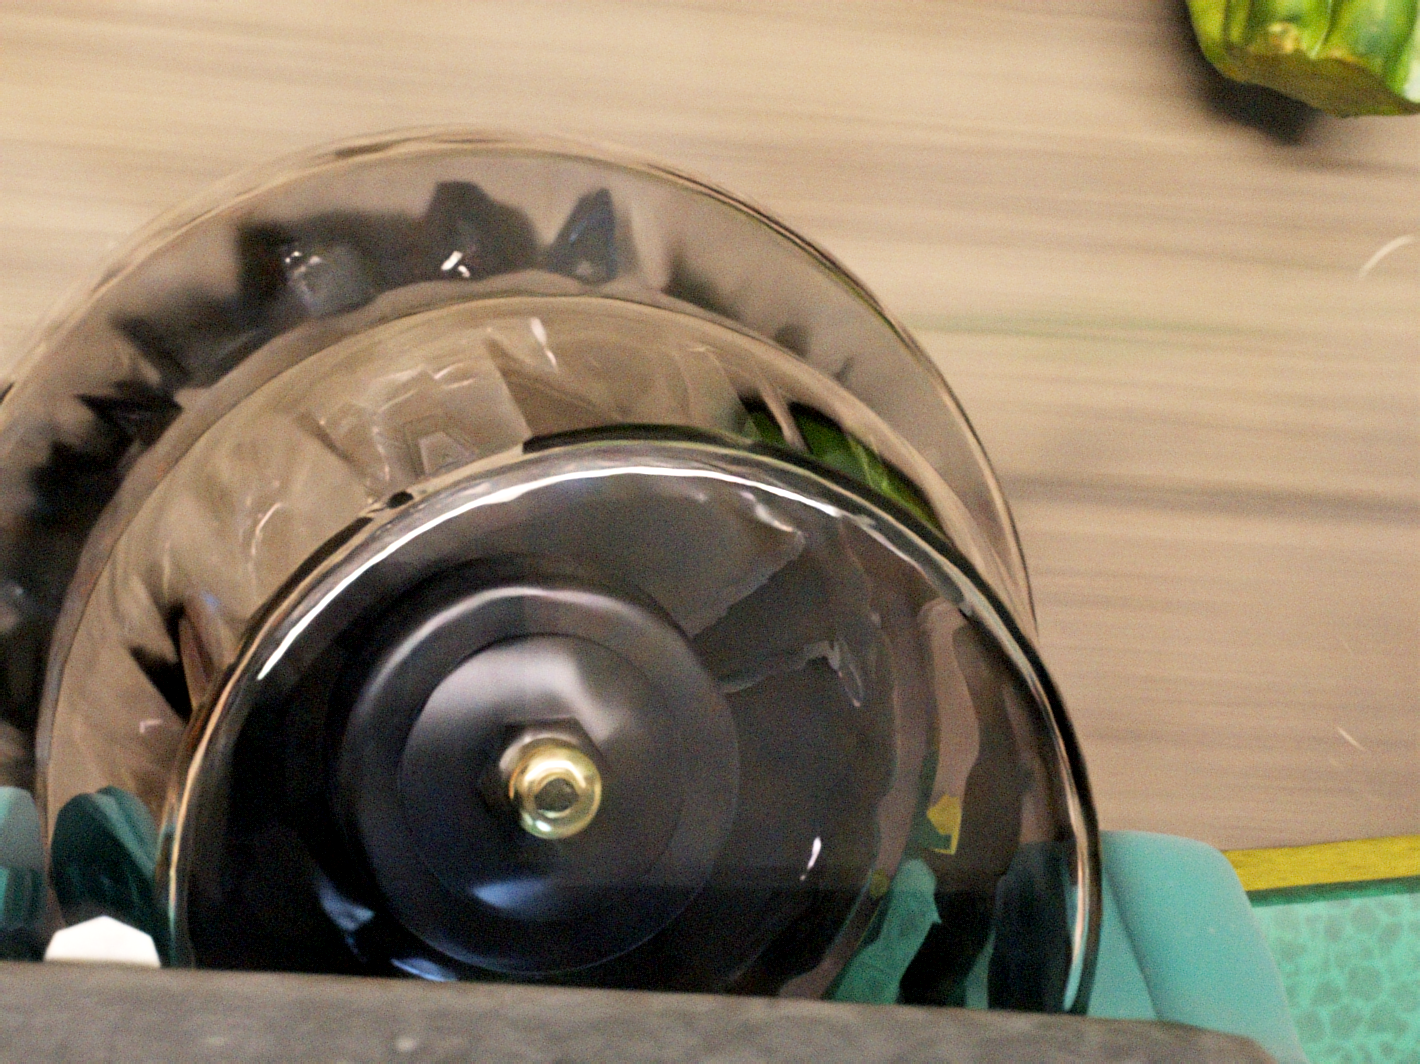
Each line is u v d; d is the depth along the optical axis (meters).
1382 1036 0.226
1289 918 0.225
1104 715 0.246
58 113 0.231
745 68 0.239
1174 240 0.245
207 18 0.232
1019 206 0.243
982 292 0.243
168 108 0.232
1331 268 0.247
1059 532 0.245
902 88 0.241
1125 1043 0.053
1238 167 0.245
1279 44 0.218
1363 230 0.247
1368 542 0.249
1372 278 0.248
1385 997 0.226
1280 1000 0.133
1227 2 0.223
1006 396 0.243
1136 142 0.244
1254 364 0.247
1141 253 0.245
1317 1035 0.226
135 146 0.232
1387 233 0.248
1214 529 0.247
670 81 0.238
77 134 0.231
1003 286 0.243
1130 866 0.142
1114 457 0.245
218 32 0.232
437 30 0.235
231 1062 0.050
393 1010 0.052
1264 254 0.246
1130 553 0.246
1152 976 0.132
